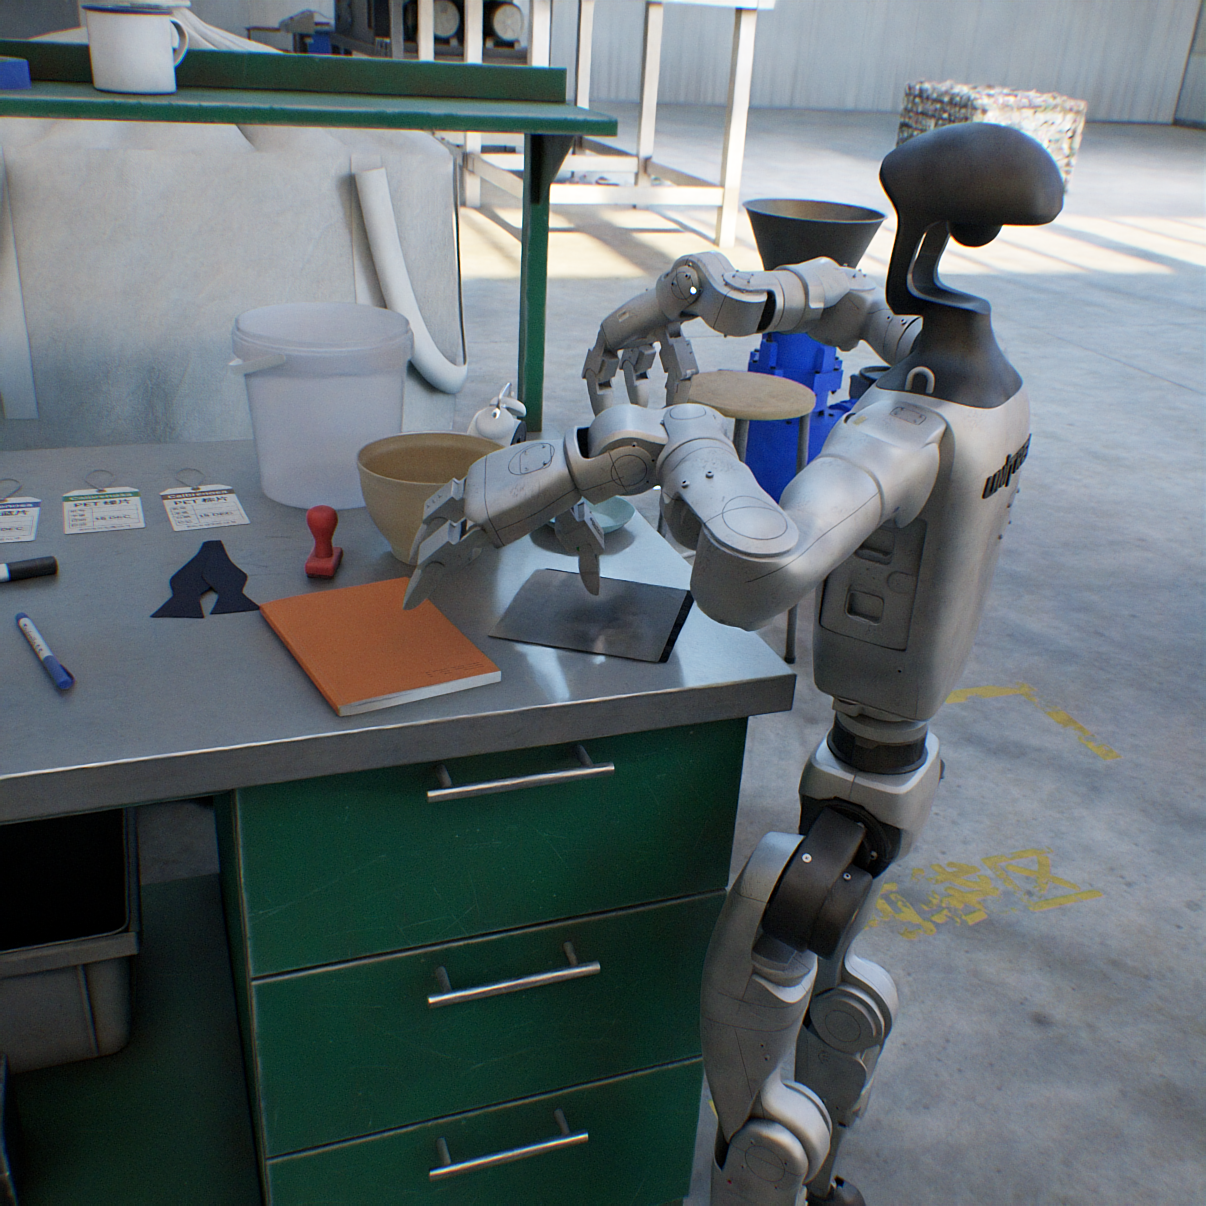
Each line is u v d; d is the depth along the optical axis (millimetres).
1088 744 2752
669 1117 1418
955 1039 1927
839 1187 1611
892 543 1019
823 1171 1580
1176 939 2176
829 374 3528
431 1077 1263
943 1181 1690
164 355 2039
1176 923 2215
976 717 2829
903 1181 1686
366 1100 1245
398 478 1365
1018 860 2353
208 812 2324
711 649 1182
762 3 7341
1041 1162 1729
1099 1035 1955
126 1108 1477
